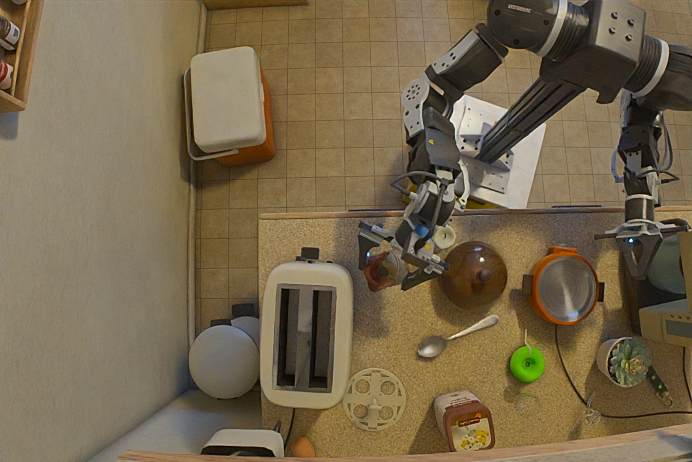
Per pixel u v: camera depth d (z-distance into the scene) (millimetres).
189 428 1230
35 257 827
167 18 1508
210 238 1807
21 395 751
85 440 950
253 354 1393
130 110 1258
